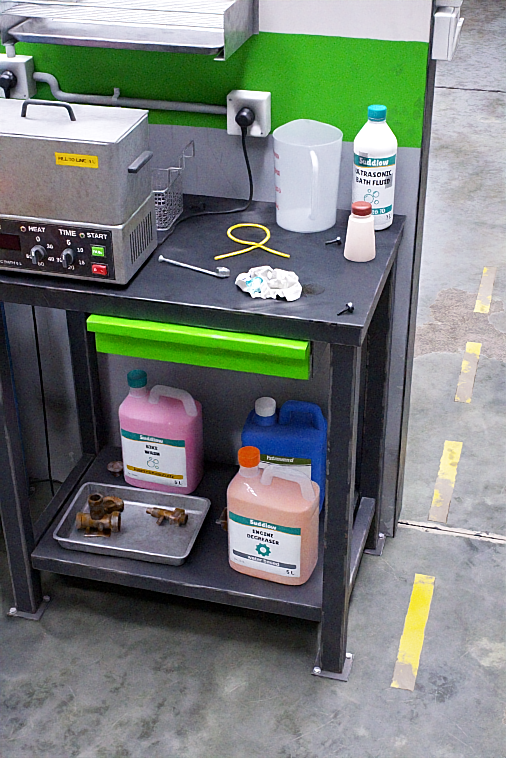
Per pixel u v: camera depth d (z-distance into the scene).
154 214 2.163
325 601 2.329
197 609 2.609
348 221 2.336
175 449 2.626
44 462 3.010
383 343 2.465
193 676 2.432
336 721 2.323
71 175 1.974
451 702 2.364
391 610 2.601
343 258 2.185
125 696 2.385
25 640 2.528
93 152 1.939
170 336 2.051
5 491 2.411
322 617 2.355
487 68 6.290
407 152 2.294
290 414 2.538
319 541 2.552
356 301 2.031
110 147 1.928
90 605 2.623
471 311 3.843
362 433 2.606
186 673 2.439
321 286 2.082
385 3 2.153
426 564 2.736
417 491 2.985
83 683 2.417
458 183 4.836
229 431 2.789
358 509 2.657
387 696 2.379
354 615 2.588
